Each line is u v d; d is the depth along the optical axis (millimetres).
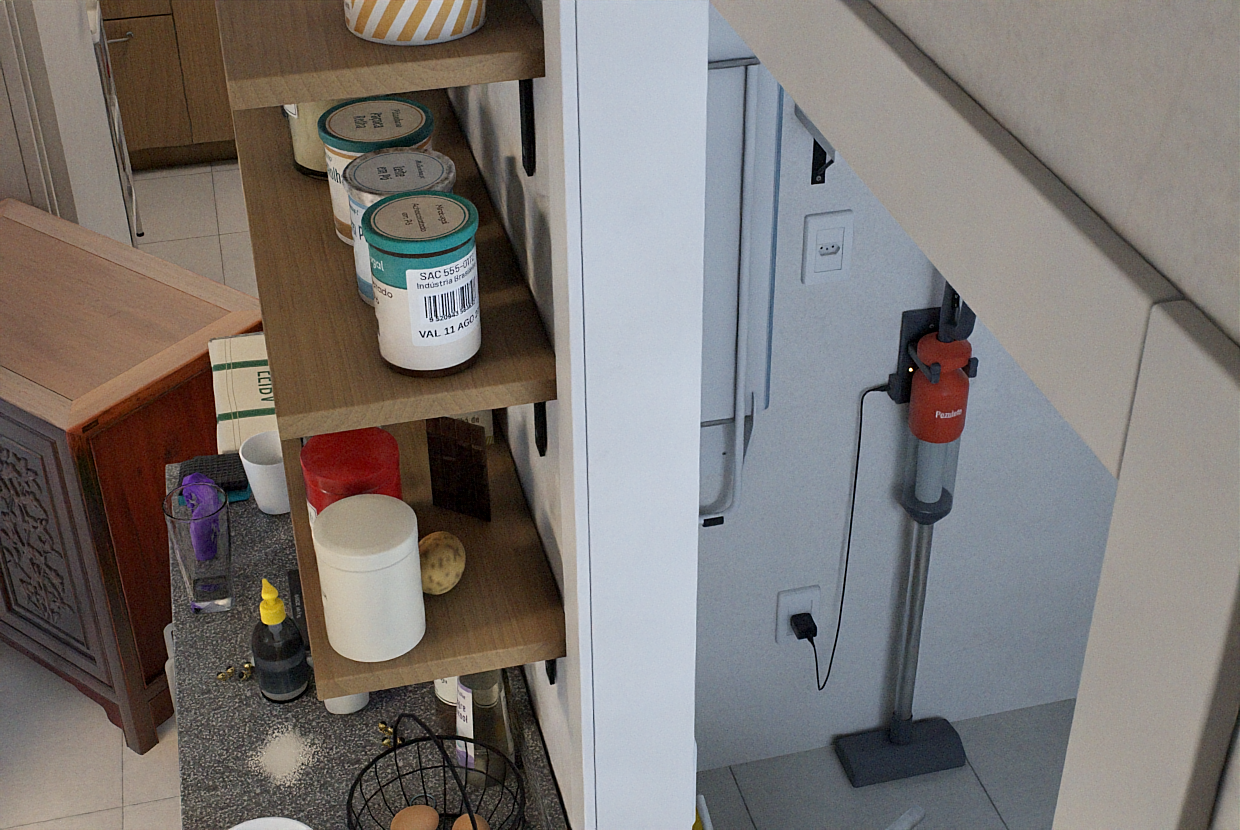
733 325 2637
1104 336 488
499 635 1616
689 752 1641
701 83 1255
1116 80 484
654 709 1597
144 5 5116
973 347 2831
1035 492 3049
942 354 2693
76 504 2943
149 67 5224
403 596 1561
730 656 3079
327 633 1606
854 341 2761
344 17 1340
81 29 4152
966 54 579
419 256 1378
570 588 1530
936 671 3239
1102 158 498
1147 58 466
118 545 3047
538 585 1678
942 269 596
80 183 3886
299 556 1720
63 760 3262
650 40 1226
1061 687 3357
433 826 1893
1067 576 3188
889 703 3255
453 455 1735
